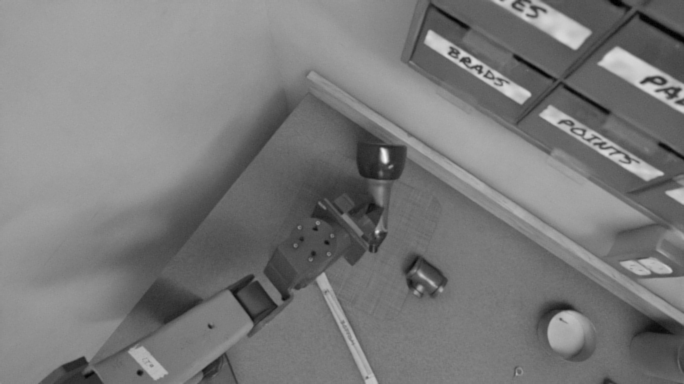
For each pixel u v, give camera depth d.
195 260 0.771
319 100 0.863
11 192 0.508
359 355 0.731
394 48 0.616
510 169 0.701
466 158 0.763
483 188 0.762
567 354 0.747
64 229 0.636
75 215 0.638
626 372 0.745
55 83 0.471
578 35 0.225
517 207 0.755
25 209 0.544
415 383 0.729
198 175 0.920
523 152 0.636
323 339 0.743
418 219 0.803
